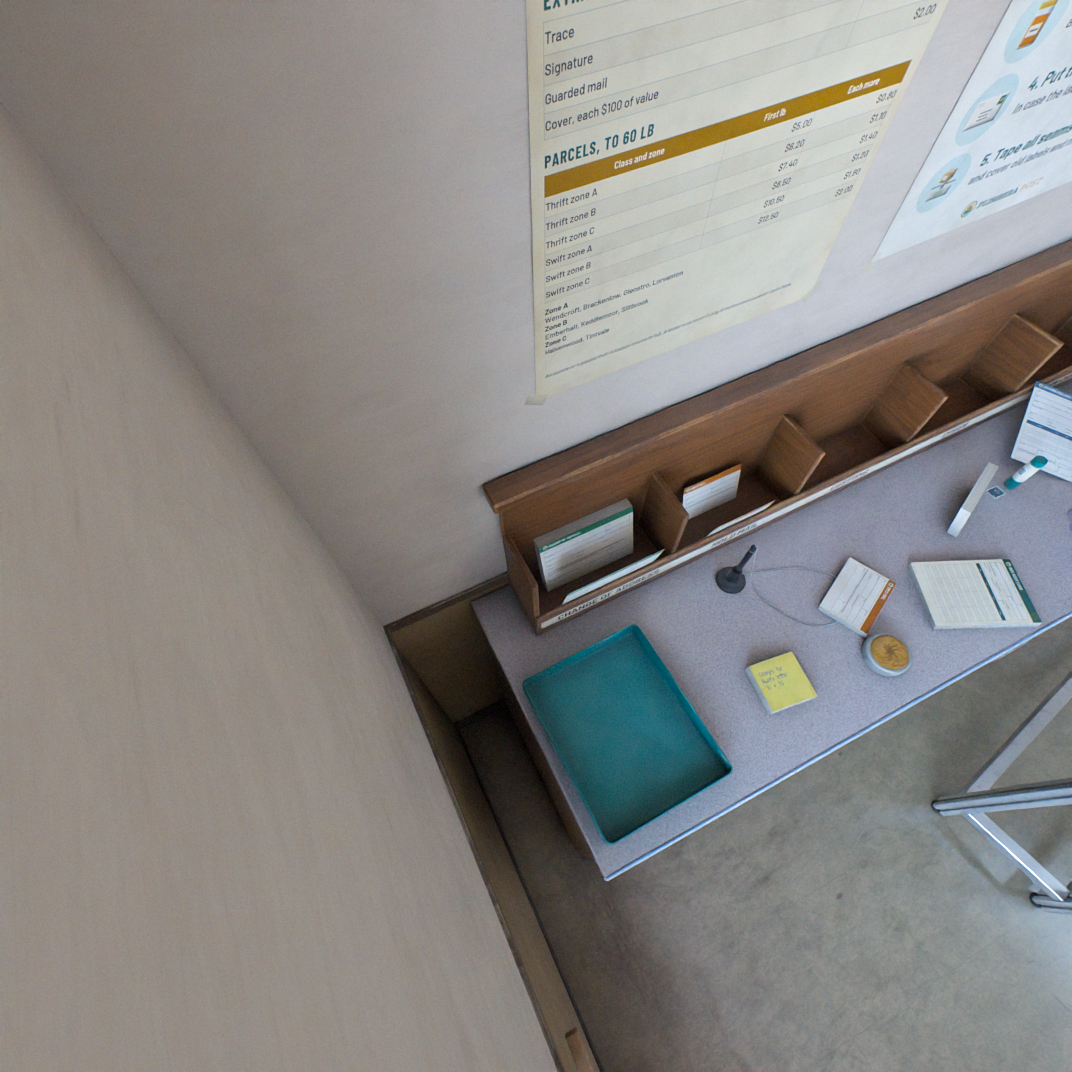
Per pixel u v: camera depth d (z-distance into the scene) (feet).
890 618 3.759
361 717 1.851
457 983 1.544
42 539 0.642
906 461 4.369
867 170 2.351
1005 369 4.287
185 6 1.151
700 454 3.654
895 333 3.298
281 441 2.123
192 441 1.370
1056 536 4.002
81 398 0.893
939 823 5.901
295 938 0.799
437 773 3.077
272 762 0.990
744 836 5.915
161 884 0.583
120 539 0.815
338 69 1.331
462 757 5.347
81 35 1.122
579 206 1.887
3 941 0.404
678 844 5.905
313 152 1.438
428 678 4.826
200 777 0.742
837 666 3.618
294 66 1.293
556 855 5.903
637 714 3.518
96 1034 0.443
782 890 5.669
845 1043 5.096
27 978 0.409
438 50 1.387
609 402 2.843
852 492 4.253
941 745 6.268
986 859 5.732
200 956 0.593
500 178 1.701
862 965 5.357
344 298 1.785
